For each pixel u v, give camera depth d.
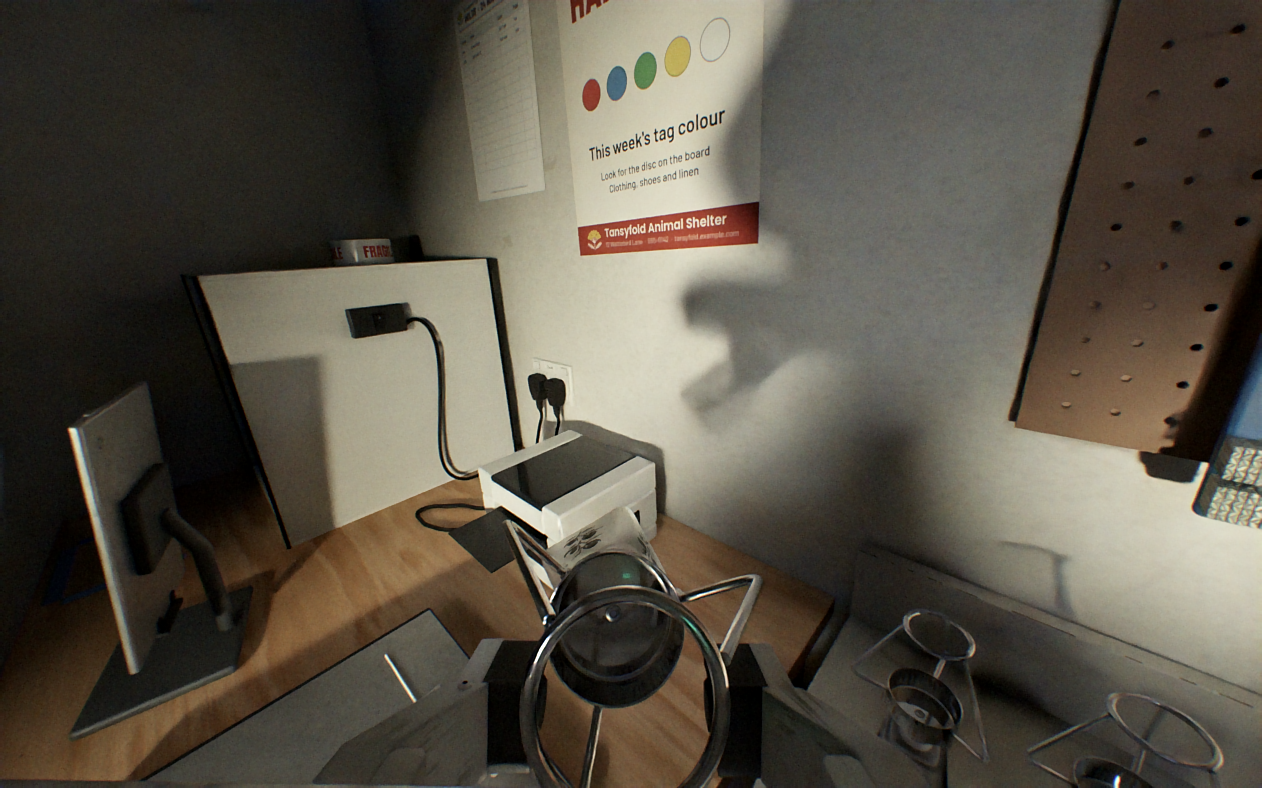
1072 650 0.362
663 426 0.655
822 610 0.506
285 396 0.629
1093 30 0.285
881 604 0.468
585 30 0.561
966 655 0.255
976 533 0.406
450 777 0.076
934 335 0.389
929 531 0.434
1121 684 0.346
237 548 0.672
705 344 0.563
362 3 0.962
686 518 0.672
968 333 0.371
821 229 0.431
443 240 0.987
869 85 0.374
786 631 0.481
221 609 0.499
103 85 0.732
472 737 0.080
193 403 0.882
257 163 0.886
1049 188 0.317
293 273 0.610
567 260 0.708
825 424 0.479
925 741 0.275
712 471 0.611
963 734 0.374
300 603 0.557
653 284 0.597
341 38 0.946
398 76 0.935
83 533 0.732
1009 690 0.403
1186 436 0.288
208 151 0.833
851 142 0.394
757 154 0.452
